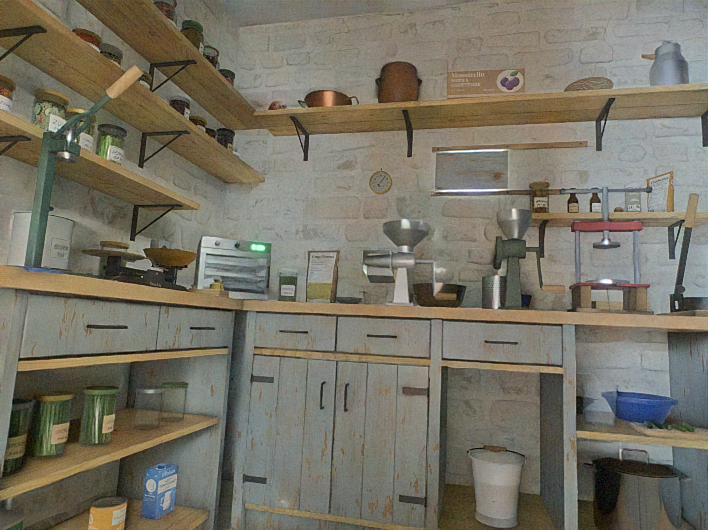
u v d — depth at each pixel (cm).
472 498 195.3
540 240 218.7
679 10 220.4
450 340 168.8
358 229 240.3
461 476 213.3
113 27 173.8
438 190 232.4
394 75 223.1
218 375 179.4
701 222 198.0
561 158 222.9
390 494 165.8
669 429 158.8
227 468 235.1
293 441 176.2
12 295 95.3
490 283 174.2
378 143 245.0
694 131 211.7
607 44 226.1
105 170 146.1
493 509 168.5
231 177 247.7
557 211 219.7
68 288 104.4
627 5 226.2
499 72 209.0
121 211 183.2
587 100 202.4
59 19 155.0
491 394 215.3
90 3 161.0
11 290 95.5
